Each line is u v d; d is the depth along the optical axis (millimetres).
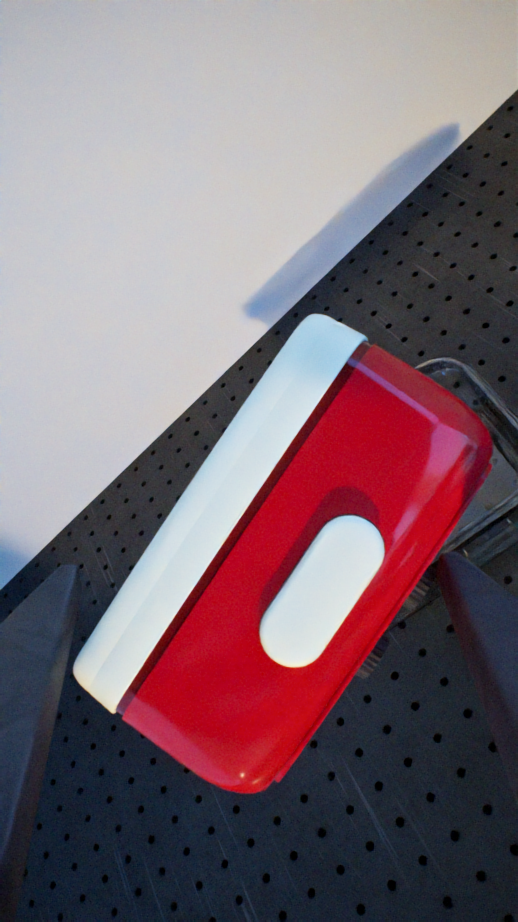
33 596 164
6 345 645
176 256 662
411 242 694
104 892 564
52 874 599
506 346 581
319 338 159
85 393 708
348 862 472
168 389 745
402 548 154
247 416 159
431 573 181
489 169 680
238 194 651
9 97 532
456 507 157
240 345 750
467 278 636
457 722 473
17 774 125
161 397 748
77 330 665
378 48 625
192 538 158
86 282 641
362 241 734
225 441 159
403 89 657
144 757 600
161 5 538
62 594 164
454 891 430
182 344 720
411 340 640
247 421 158
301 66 607
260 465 157
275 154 643
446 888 433
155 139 593
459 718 473
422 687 496
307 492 155
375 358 159
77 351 677
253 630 155
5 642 151
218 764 157
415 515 154
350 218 715
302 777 515
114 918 549
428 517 154
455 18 637
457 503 157
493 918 413
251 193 656
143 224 631
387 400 156
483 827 437
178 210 637
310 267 729
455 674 488
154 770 589
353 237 729
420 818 459
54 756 656
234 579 156
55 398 697
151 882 545
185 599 158
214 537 157
